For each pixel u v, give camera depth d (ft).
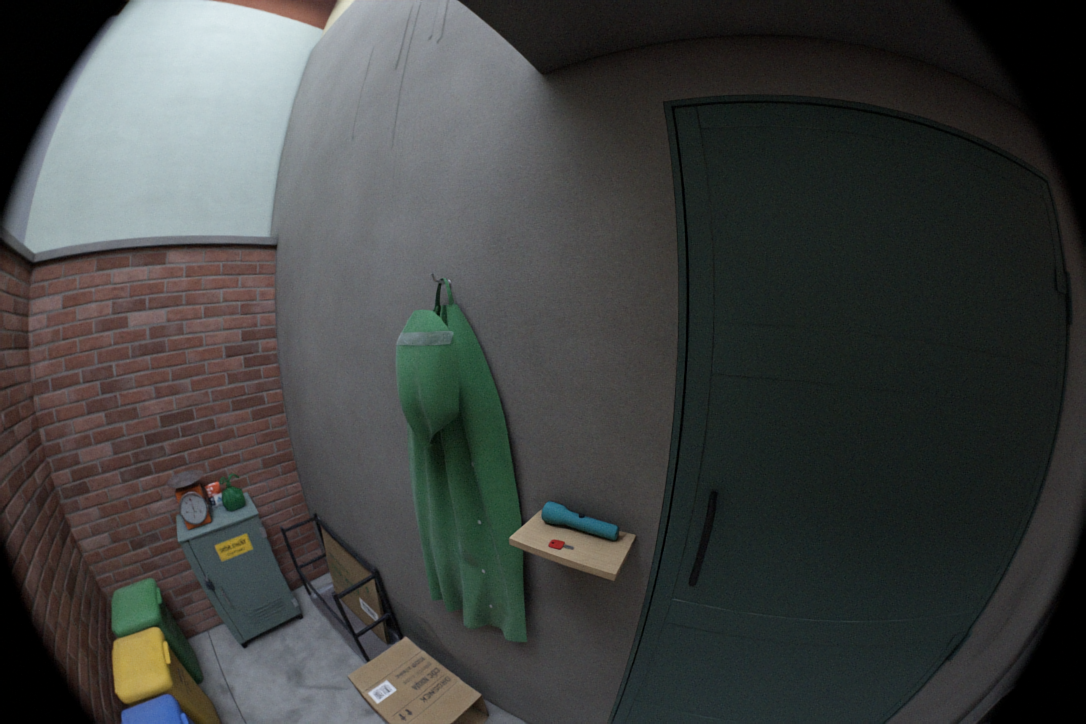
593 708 2.320
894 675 0.771
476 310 2.194
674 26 1.020
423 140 2.246
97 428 1.801
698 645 1.693
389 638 4.320
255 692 2.310
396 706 2.562
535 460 2.134
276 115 4.049
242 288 4.171
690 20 0.940
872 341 1.028
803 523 1.306
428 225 2.328
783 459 1.351
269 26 2.664
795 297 1.222
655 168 1.436
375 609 4.187
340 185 3.052
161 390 2.969
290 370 4.607
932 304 0.795
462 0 0.890
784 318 1.269
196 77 1.996
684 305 1.508
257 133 3.859
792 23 0.673
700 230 1.400
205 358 3.697
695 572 1.497
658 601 1.815
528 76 1.667
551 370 1.964
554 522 1.933
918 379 0.893
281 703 2.363
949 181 0.540
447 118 2.079
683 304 1.510
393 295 2.671
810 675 1.216
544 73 1.606
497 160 1.913
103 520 1.637
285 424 5.177
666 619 1.799
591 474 1.933
